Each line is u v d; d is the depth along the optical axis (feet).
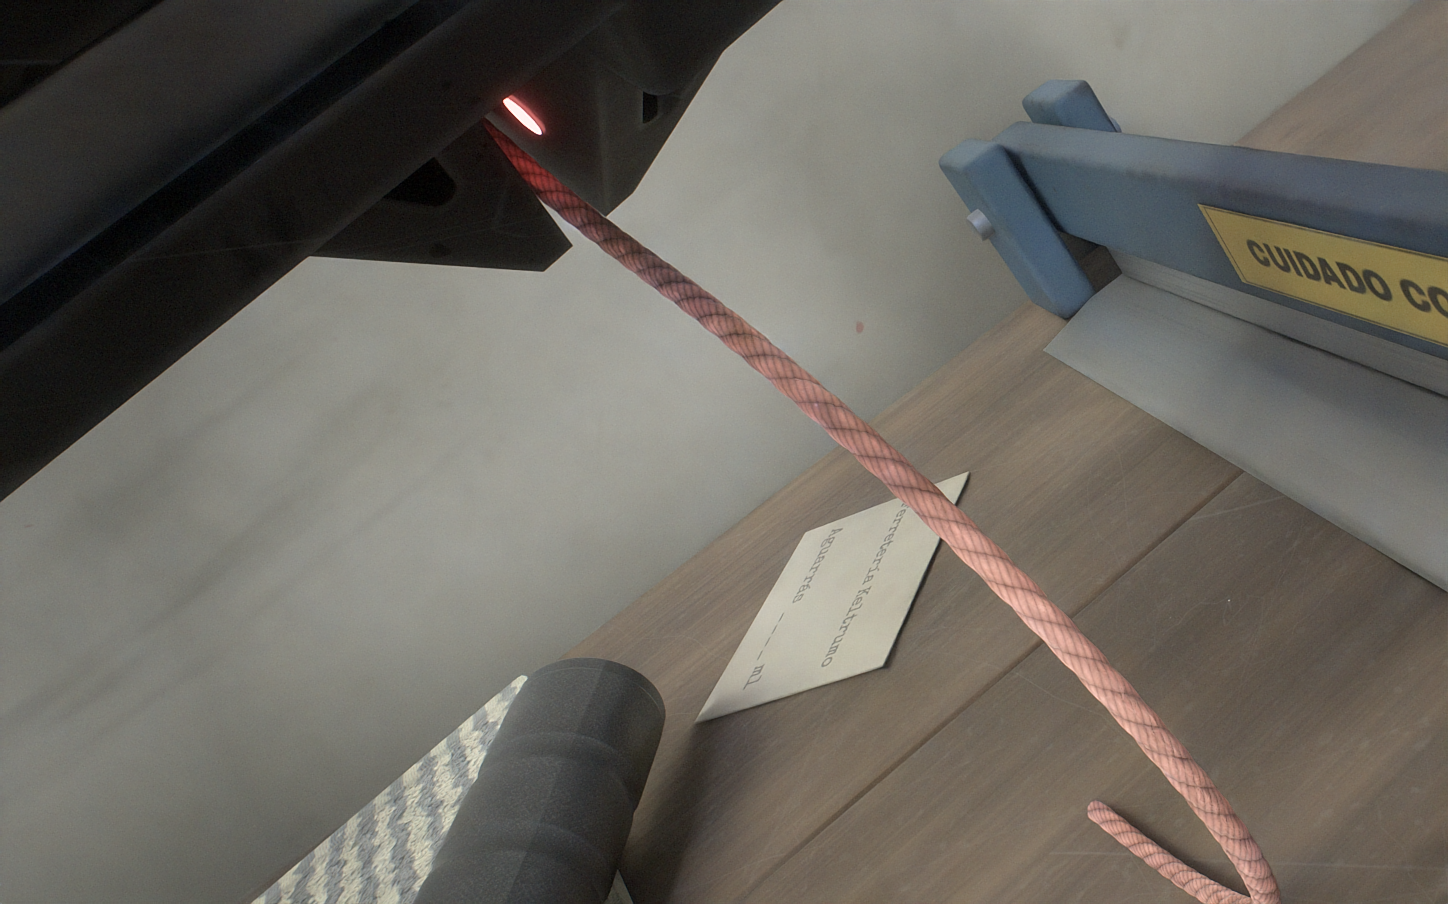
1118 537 0.719
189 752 0.916
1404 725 0.494
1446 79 1.037
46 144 0.187
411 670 0.973
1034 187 0.998
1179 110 1.169
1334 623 0.563
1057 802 0.561
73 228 0.197
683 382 1.018
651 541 1.036
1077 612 0.686
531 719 0.643
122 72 0.191
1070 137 0.906
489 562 0.981
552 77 0.321
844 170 1.038
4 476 0.201
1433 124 0.974
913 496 0.300
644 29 0.267
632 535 1.028
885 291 1.078
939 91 1.059
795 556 0.919
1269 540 0.640
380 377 0.917
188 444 0.872
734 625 0.887
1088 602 0.688
